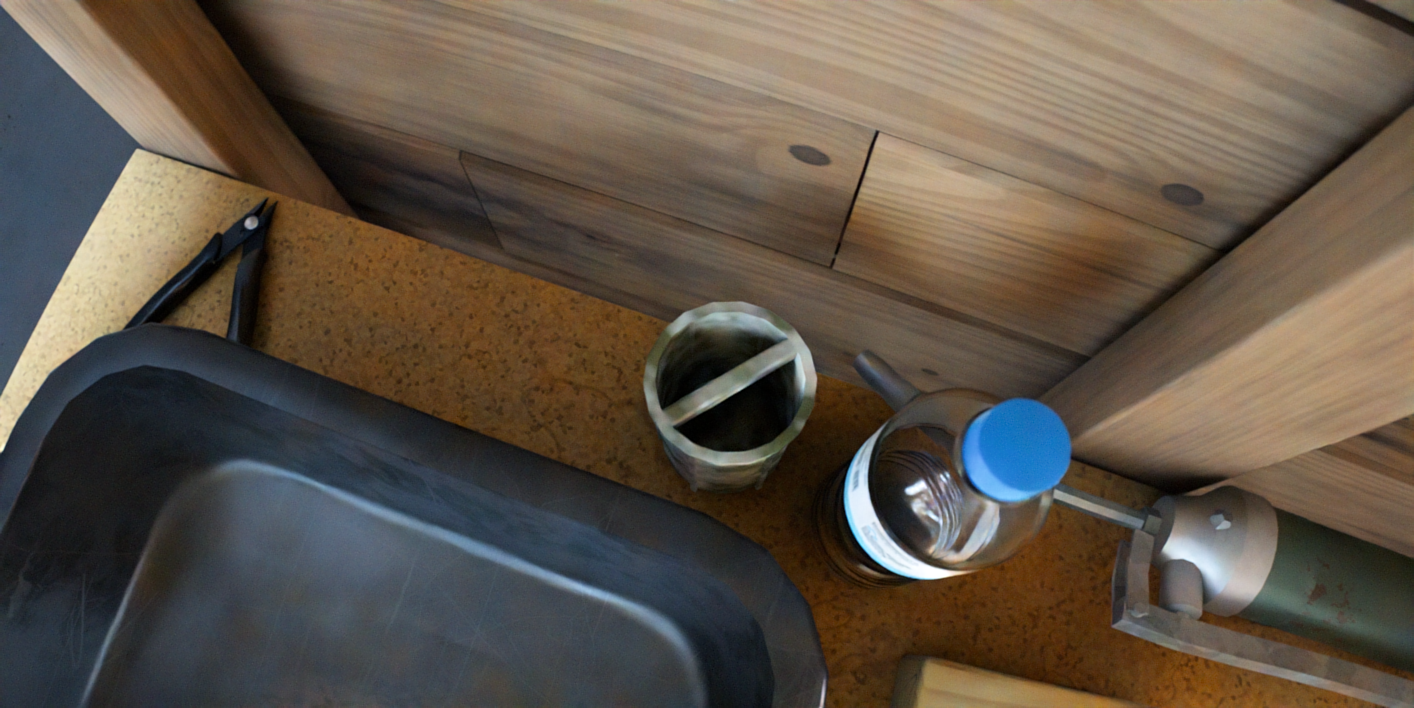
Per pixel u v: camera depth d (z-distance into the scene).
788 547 0.429
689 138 0.408
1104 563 0.430
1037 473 0.234
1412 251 0.207
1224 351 0.297
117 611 0.399
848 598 0.422
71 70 0.403
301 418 0.348
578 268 0.617
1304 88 0.247
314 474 0.421
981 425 0.238
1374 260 0.220
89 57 0.380
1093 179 0.330
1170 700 0.412
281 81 0.487
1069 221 0.364
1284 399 0.309
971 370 0.550
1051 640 0.419
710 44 0.334
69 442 0.353
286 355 0.448
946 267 0.439
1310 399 0.301
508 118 0.446
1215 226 0.328
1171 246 0.353
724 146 0.404
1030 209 0.366
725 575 0.336
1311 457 0.489
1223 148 0.286
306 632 0.407
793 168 0.402
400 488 0.387
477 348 0.452
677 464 0.405
